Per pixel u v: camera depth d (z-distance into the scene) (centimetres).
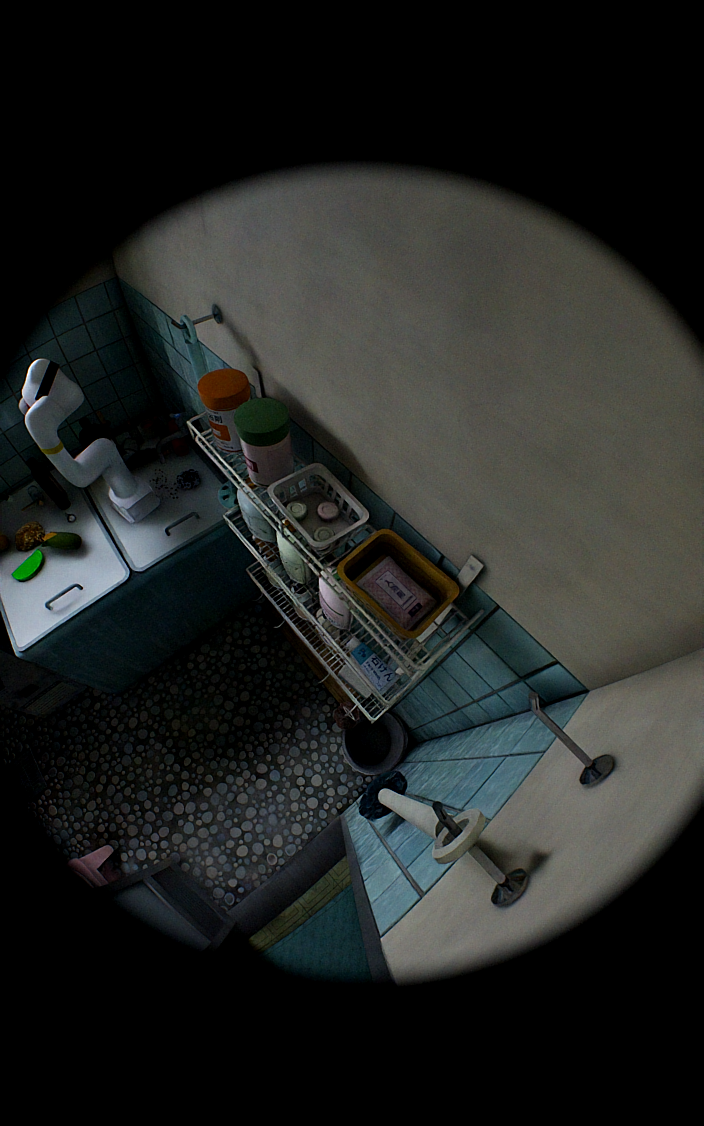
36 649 97.6
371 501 61.6
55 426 81.1
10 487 120.8
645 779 23.1
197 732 145.9
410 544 59.8
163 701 150.5
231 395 59.5
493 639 57.1
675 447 23.5
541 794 34.2
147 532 117.2
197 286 63.9
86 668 121.1
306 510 62.9
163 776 136.4
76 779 131.1
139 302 95.8
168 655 156.9
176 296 74.0
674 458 24.0
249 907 116.4
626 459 27.0
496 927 21.7
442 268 28.9
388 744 149.0
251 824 131.1
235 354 68.9
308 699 156.1
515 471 36.3
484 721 78.3
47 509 118.9
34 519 116.5
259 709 152.5
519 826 32.3
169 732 144.7
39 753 133.7
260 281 48.9
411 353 37.4
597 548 33.8
